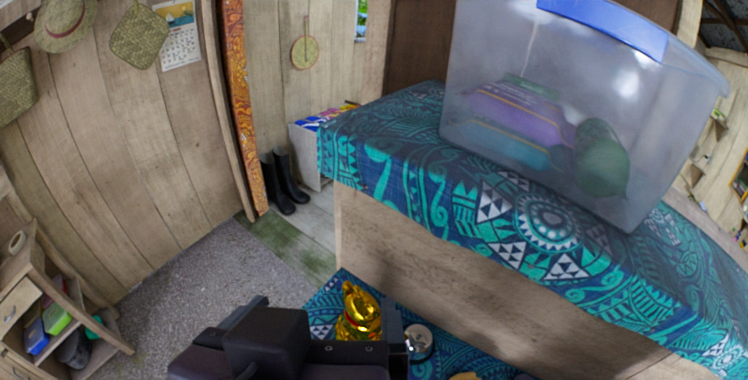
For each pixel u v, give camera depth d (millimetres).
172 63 938
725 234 158
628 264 160
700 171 1045
